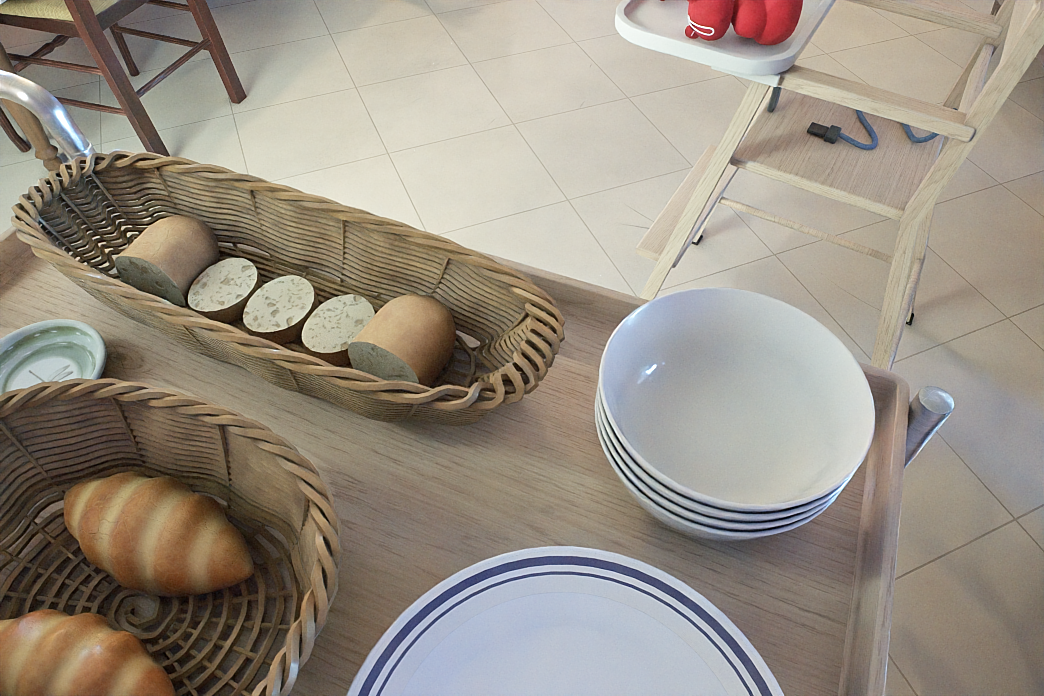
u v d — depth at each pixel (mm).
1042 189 1982
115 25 2219
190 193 570
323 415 487
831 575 415
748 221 1882
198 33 2557
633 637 349
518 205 1922
